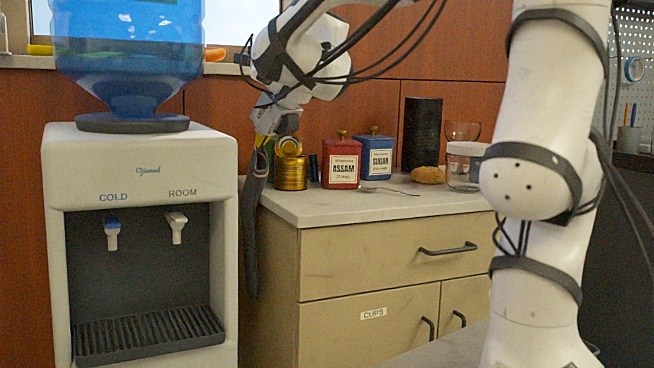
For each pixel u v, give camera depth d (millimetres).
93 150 876
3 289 1227
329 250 1061
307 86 958
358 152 1236
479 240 1222
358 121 1531
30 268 1243
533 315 700
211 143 957
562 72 640
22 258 1232
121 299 1060
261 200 1186
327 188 1244
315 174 1308
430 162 1441
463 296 1232
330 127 1497
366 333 1136
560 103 636
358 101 1519
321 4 855
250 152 1413
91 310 1039
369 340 1142
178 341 975
